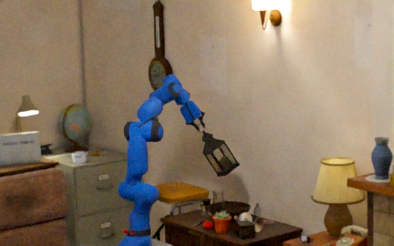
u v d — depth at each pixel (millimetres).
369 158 5476
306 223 5926
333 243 5257
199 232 5836
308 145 5831
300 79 5813
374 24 4930
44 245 5294
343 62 5536
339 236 5441
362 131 5491
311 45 5710
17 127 7224
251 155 6233
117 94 7297
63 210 5375
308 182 5870
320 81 5691
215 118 6460
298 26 5772
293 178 5964
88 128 7349
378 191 4754
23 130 7366
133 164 5501
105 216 7110
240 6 6137
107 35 7301
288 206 6029
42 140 7472
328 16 5580
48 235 5314
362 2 5375
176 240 6077
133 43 7061
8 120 7283
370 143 5457
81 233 7004
